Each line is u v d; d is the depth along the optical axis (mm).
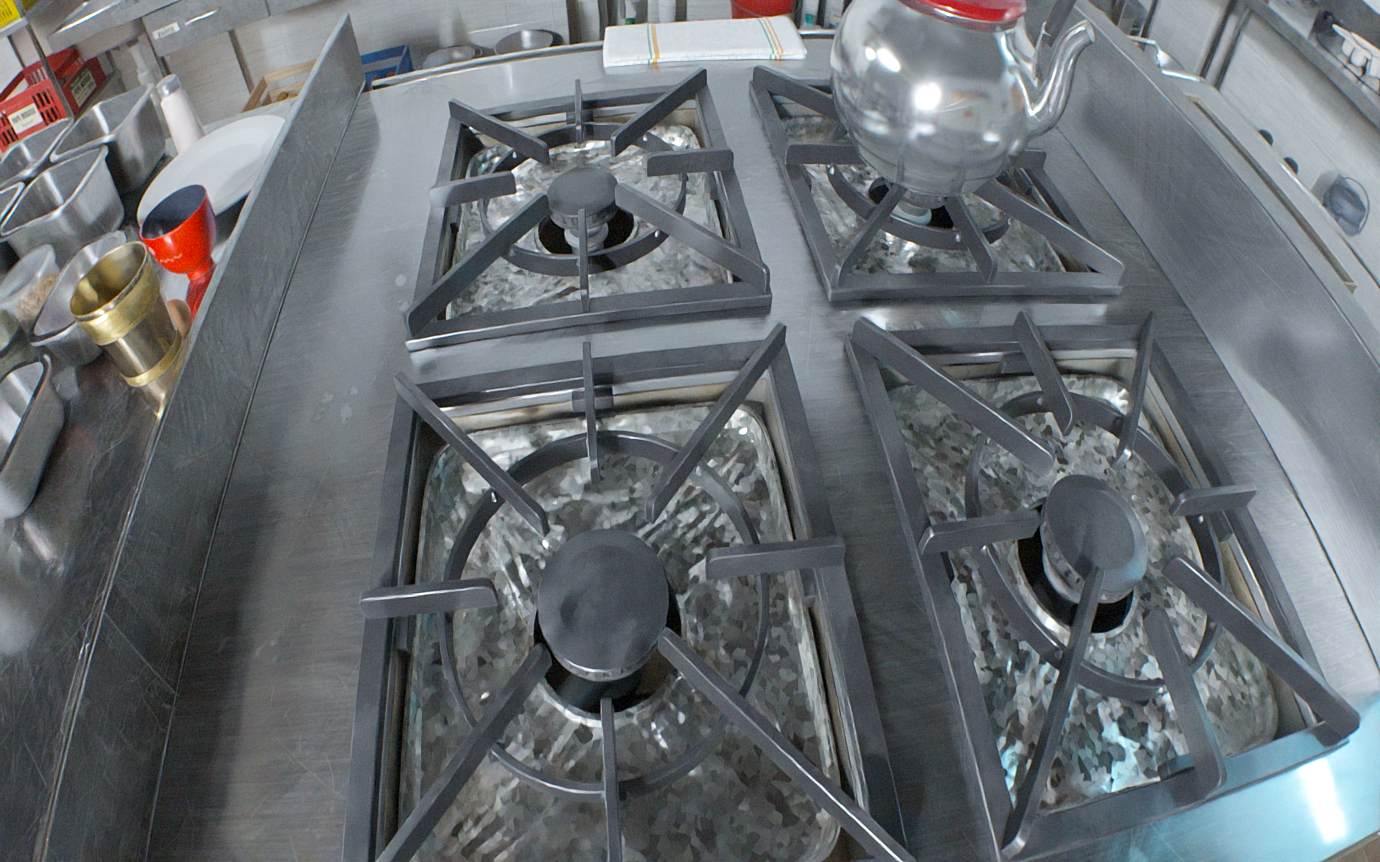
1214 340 619
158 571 471
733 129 825
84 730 372
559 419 627
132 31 1873
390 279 706
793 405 574
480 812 480
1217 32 1973
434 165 820
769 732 416
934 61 570
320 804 438
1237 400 586
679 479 528
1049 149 814
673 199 828
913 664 470
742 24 979
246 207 631
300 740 461
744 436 635
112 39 1868
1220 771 378
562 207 745
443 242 734
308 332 674
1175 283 668
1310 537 501
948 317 642
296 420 613
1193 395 589
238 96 2452
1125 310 650
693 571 569
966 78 566
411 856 407
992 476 603
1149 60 678
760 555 479
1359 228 1514
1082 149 800
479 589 476
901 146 632
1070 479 538
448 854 466
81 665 381
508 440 632
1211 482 534
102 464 607
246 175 848
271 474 582
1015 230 791
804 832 465
